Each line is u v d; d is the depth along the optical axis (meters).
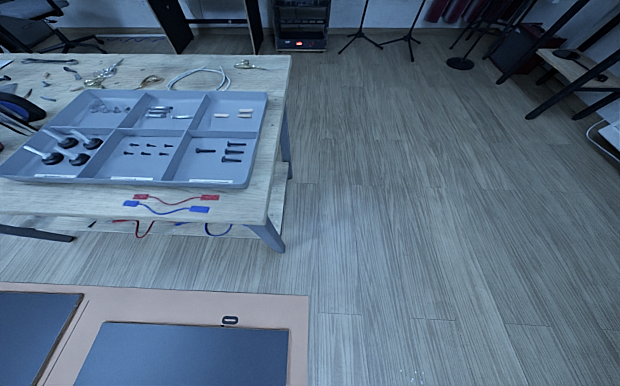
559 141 1.346
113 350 0.763
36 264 0.964
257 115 0.427
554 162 1.250
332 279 0.907
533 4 1.715
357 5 2.067
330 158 1.297
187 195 0.325
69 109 0.418
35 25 2.252
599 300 0.846
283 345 0.763
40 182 0.344
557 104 1.558
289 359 0.754
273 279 0.911
